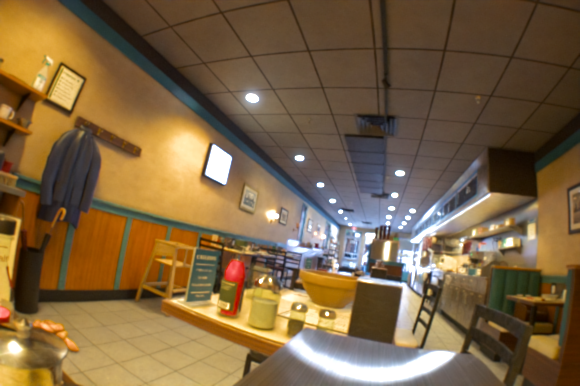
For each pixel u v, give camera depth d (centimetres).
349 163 515.9
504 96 216.9
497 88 210.4
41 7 138.7
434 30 174.3
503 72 188.2
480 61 187.3
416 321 179.0
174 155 315.9
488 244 442.4
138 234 270.6
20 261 138.5
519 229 316.8
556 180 237.4
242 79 301.7
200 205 373.2
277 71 275.8
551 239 236.0
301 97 319.3
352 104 311.1
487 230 426.7
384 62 224.4
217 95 348.4
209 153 373.0
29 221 158.7
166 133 299.0
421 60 210.8
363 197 772.9
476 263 408.0
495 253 377.6
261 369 8.1
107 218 232.2
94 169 203.6
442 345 274.6
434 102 265.1
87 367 112.6
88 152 197.3
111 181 235.2
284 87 304.3
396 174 521.4
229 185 439.8
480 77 205.5
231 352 196.9
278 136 453.3
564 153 221.3
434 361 10.2
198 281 70.7
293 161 571.1
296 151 508.4
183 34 233.9
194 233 363.2
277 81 294.6
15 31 125.5
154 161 286.5
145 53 249.6
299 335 12.6
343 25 195.4
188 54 265.8
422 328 359.4
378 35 196.8
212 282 75.7
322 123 376.2
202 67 287.7
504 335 210.6
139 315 222.1
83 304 198.1
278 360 9.1
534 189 285.5
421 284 738.3
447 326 377.7
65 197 179.5
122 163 245.7
